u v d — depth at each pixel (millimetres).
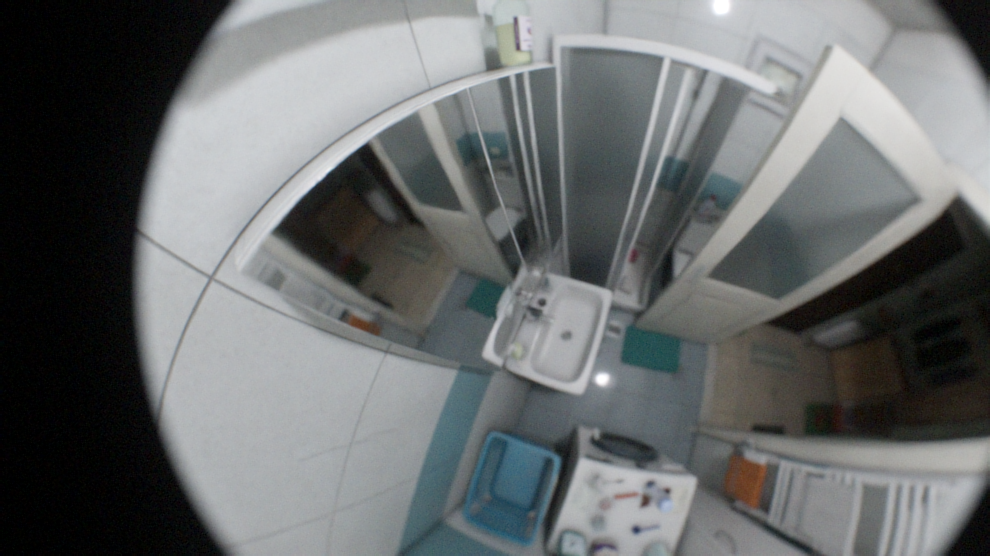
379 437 245
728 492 671
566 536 471
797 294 793
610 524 532
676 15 489
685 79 403
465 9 148
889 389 682
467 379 600
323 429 133
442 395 469
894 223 261
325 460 120
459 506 567
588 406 1509
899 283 604
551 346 1077
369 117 140
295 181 72
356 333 212
